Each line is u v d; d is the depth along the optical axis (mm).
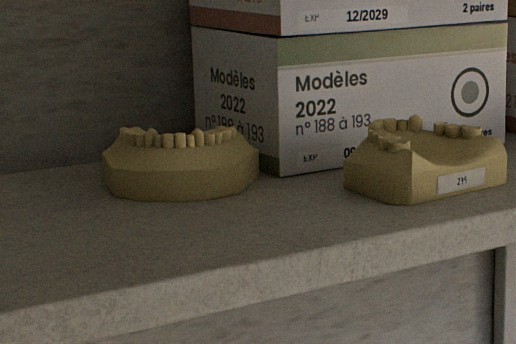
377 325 852
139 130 606
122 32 684
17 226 536
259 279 488
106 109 687
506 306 914
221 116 670
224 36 654
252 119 645
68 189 607
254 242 513
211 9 658
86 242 511
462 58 695
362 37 648
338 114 649
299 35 631
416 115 632
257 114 641
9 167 658
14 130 655
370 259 524
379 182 584
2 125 650
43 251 497
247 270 484
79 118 678
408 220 551
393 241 530
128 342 727
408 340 874
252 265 485
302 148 639
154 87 703
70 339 440
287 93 626
